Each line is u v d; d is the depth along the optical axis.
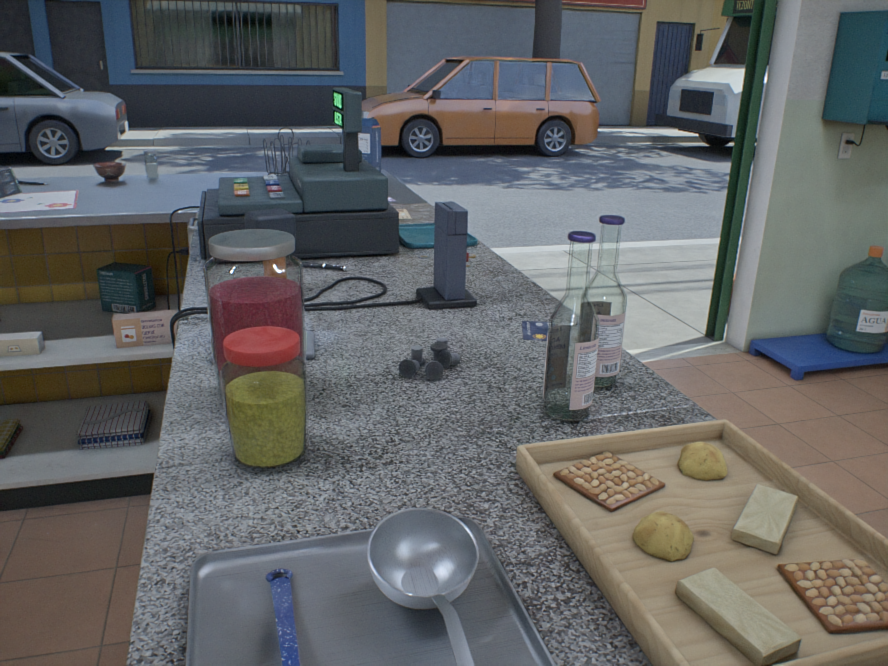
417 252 1.640
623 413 0.922
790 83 3.191
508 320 1.234
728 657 0.534
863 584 0.603
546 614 0.584
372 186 1.548
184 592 0.596
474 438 0.852
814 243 3.530
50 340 2.218
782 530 0.657
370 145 2.549
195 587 0.592
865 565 0.625
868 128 3.387
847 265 3.635
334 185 1.525
